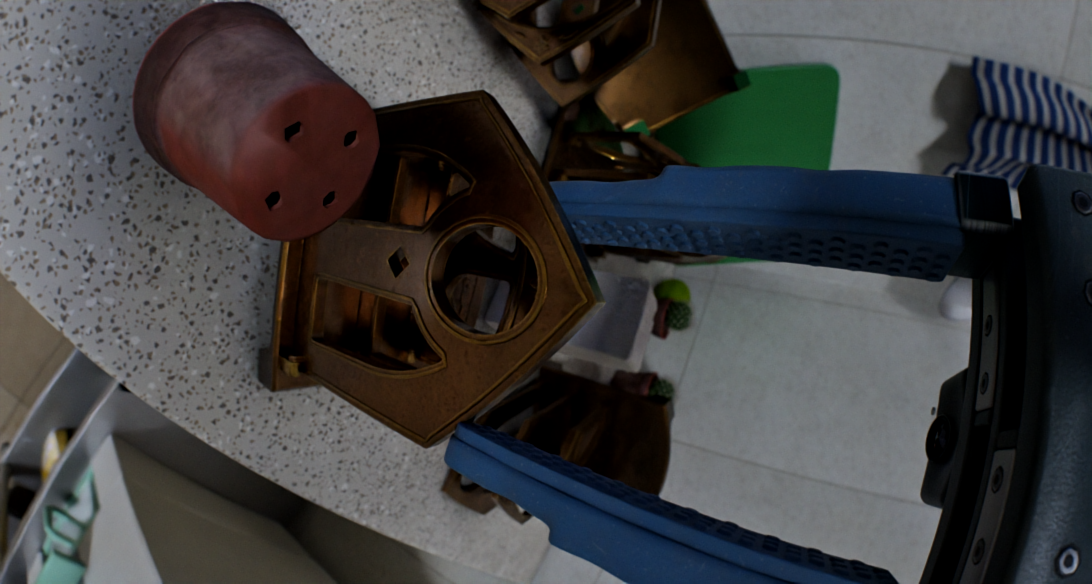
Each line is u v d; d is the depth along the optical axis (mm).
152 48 67
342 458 196
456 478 275
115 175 94
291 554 456
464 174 103
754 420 508
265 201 75
